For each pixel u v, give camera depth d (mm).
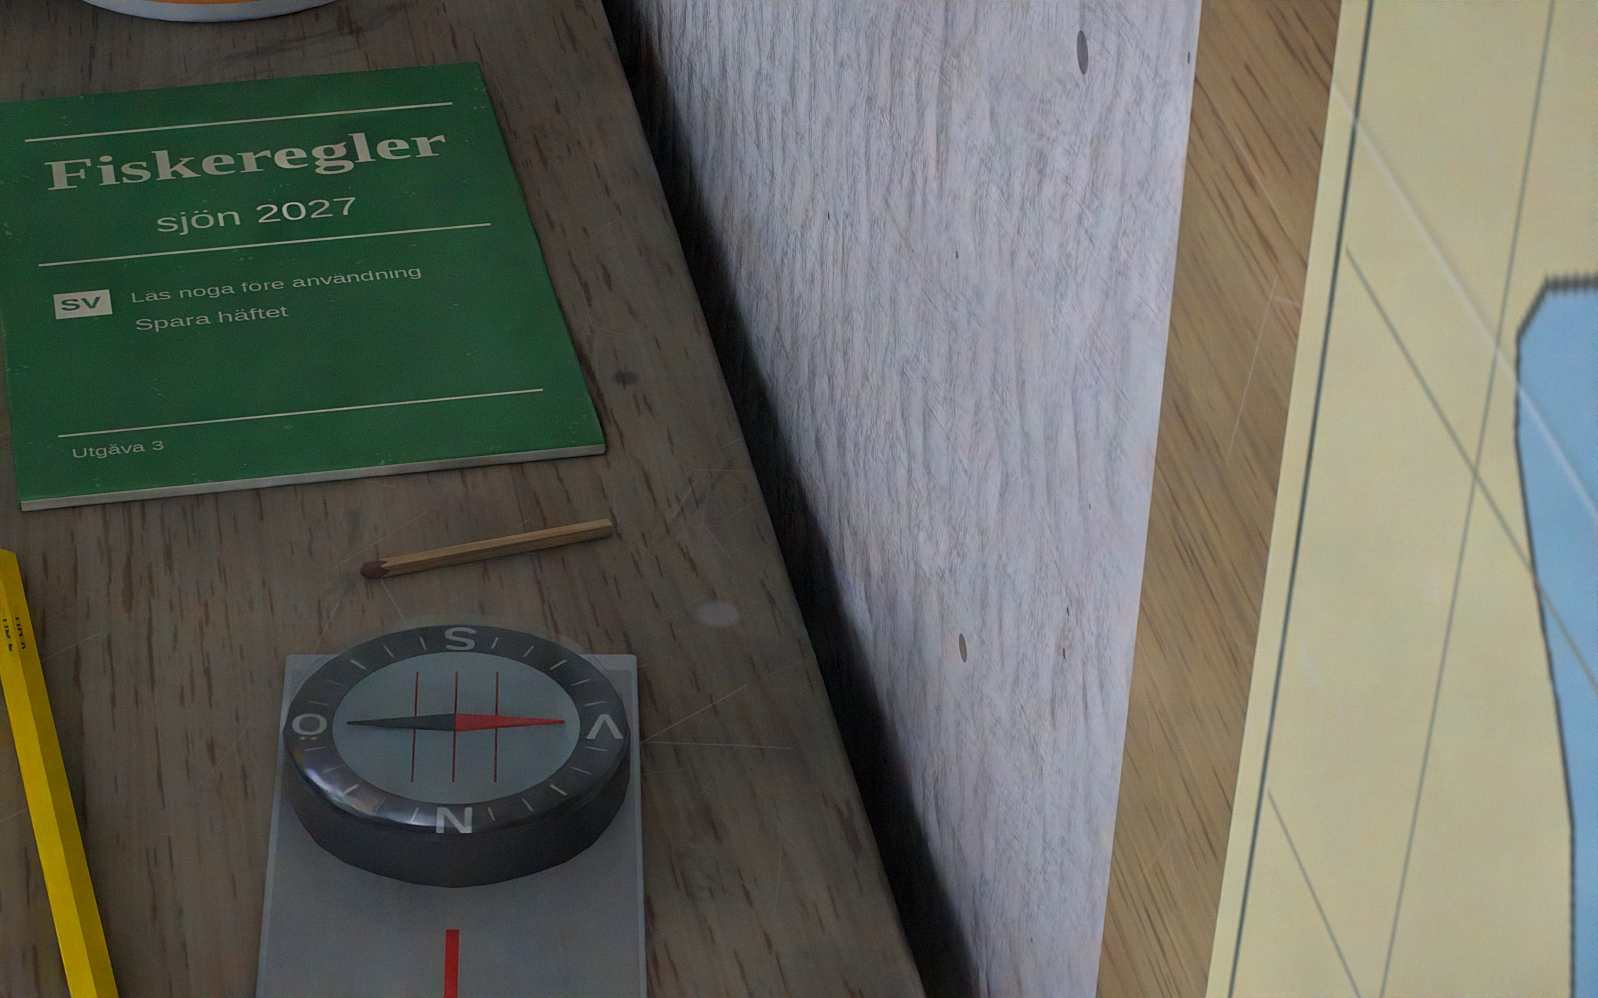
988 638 542
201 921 571
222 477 664
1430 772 309
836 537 654
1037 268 496
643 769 605
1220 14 353
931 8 546
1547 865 284
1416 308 304
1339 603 330
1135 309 447
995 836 549
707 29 744
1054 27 484
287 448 672
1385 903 323
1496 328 286
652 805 598
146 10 810
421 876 574
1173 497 383
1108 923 422
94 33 807
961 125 532
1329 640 333
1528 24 274
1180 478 380
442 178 753
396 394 688
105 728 609
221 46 804
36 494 658
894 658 615
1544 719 283
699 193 774
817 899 580
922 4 552
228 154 759
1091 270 467
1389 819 321
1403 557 312
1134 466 454
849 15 606
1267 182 343
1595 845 274
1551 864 283
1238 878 367
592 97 789
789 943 571
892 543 602
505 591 644
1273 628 350
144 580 643
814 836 593
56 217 737
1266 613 351
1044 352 496
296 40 807
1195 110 364
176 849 584
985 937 561
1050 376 494
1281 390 344
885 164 584
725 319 746
